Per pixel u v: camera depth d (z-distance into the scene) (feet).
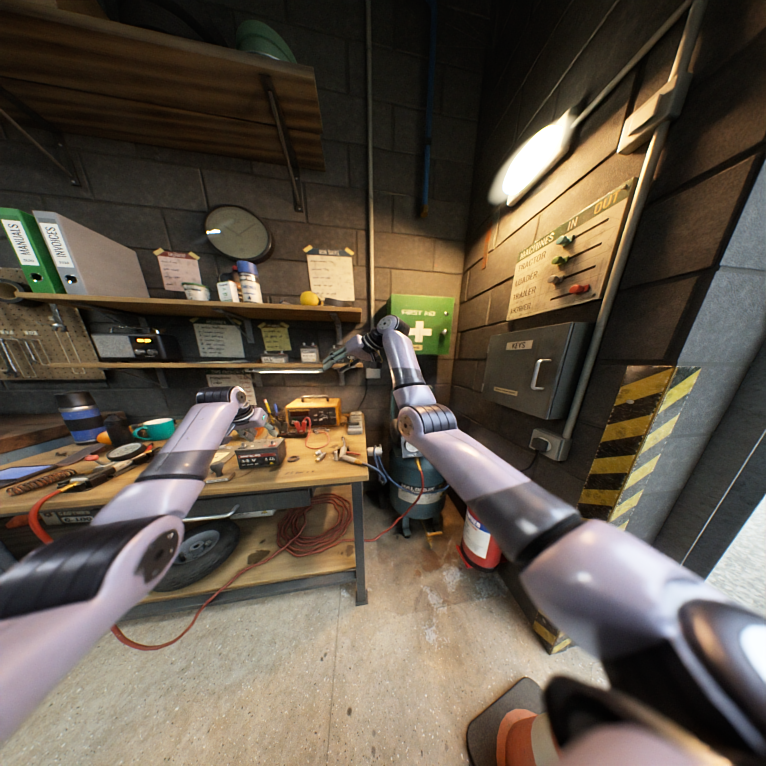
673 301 1.145
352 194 2.856
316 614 2.288
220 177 2.587
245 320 3.061
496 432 2.705
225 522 2.734
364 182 2.836
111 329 2.523
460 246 3.275
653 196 1.206
